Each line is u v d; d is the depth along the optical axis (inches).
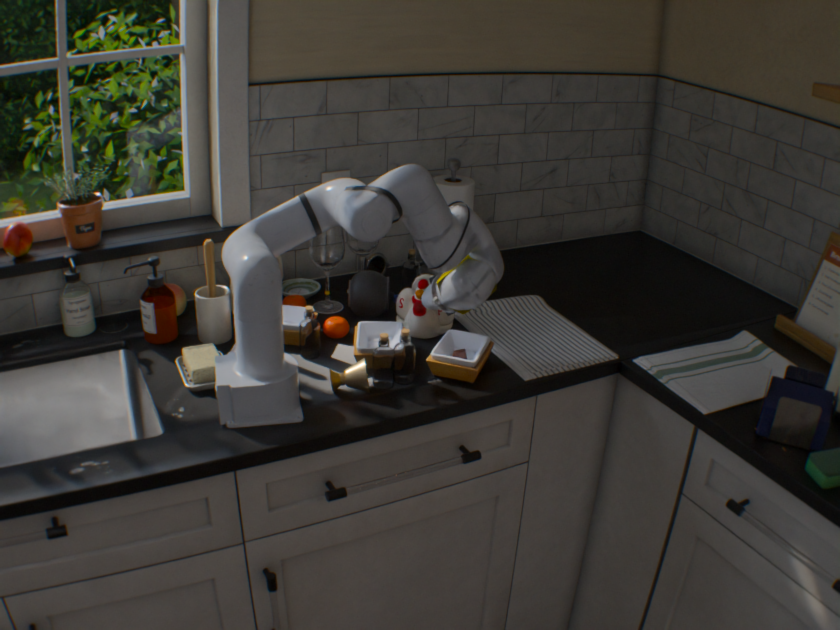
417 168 50.35
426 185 50.22
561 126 80.62
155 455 47.20
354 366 54.90
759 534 51.67
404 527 59.05
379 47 67.95
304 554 55.33
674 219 86.66
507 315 67.85
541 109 78.57
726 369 60.34
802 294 72.27
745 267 78.50
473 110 74.86
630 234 90.29
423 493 58.27
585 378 60.38
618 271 79.22
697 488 56.99
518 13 73.12
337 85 67.26
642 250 85.46
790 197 71.45
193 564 50.57
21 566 44.28
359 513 55.89
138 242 63.45
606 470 66.92
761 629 52.52
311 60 65.45
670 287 76.05
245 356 50.28
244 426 50.84
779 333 67.45
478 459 57.05
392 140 72.06
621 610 67.72
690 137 81.90
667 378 58.55
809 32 65.09
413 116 72.08
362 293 64.34
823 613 46.69
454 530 61.89
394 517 57.72
